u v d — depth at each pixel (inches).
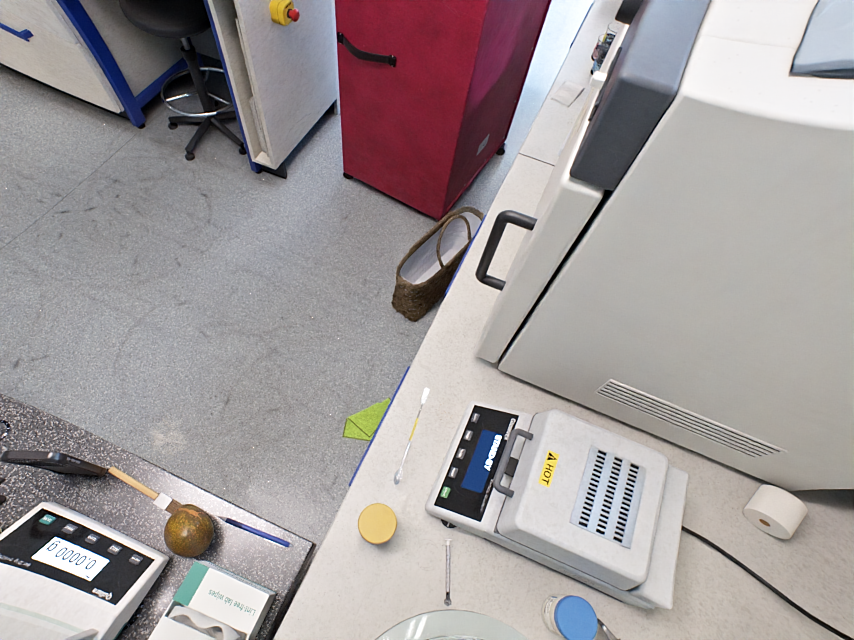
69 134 91.27
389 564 29.58
